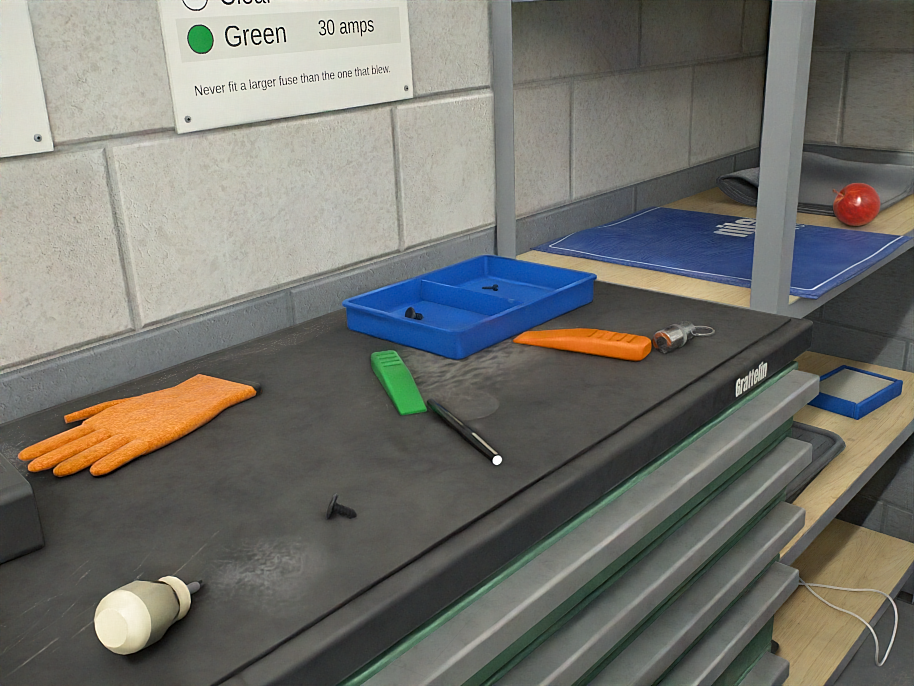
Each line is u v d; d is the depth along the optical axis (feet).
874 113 6.357
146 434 2.616
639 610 2.596
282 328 3.732
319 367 3.174
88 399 2.985
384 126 3.926
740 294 3.982
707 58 5.899
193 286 3.378
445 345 3.186
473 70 4.273
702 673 3.094
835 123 6.584
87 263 3.054
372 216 3.980
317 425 2.725
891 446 5.532
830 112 6.591
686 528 2.921
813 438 5.458
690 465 2.734
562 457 2.469
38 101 2.812
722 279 4.166
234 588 1.960
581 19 4.815
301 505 2.282
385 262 4.096
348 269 3.938
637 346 3.078
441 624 2.065
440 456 2.503
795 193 3.625
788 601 6.267
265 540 2.135
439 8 4.028
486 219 4.563
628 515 2.481
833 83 6.521
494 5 4.238
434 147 4.182
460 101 4.249
